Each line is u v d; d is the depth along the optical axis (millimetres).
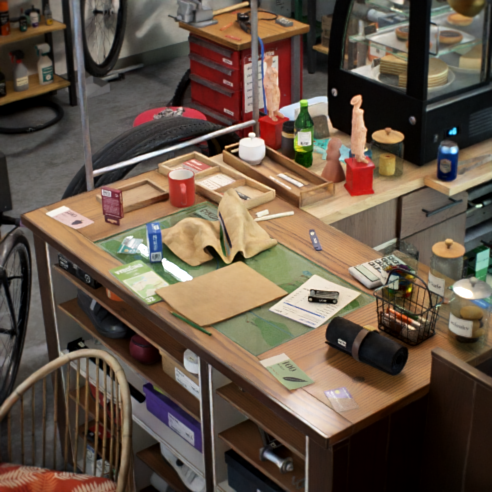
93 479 3077
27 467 3115
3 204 5498
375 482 2642
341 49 3768
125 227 3332
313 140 3634
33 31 6392
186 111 5295
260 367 2693
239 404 2796
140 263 3131
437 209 3644
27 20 6513
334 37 3770
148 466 3338
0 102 6403
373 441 2569
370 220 3544
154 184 3534
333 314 2891
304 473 2775
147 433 3384
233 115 5620
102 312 3344
